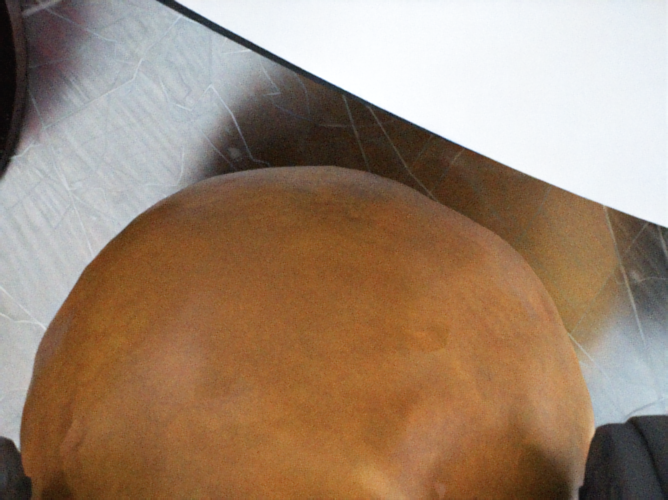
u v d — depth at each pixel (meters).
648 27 0.070
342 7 0.066
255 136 0.238
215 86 0.236
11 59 0.237
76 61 0.239
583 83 0.071
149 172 0.243
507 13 0.068
